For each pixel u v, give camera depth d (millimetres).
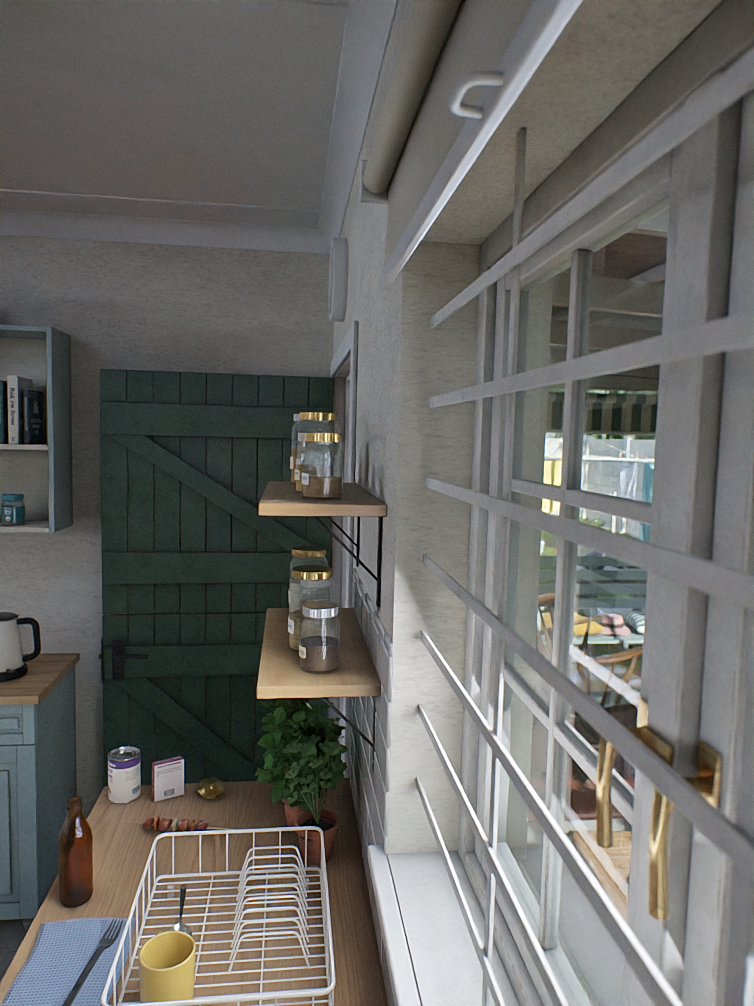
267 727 1606
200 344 2766
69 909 1305
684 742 525
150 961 1065
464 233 1037
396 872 1115
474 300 1099
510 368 706
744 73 337
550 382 583
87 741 2853
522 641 647
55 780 2595
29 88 1655
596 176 685
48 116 1801
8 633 2490
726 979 349
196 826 1565
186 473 2622
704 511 510
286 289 2788
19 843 2405
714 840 352
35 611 2781
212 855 1483
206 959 1189
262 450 2677
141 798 1706
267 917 1296
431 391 1104
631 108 606
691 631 517
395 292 1159
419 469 1113
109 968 1162
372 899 1302
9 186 2328
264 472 2685
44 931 1244
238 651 2712
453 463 1119
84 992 1111
